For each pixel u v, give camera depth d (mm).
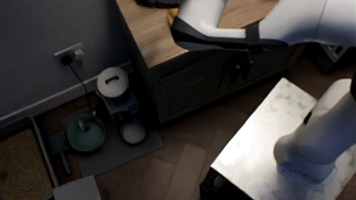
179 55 1236
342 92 892
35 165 1952
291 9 612
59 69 1773
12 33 1418
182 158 1886
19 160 1977
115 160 1928
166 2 802
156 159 1904
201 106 1870
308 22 601
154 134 1941
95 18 1531
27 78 1736
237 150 1269
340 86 906
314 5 586
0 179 1959
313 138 873
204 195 1814
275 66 1781
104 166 1927
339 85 911
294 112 1280
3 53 1504
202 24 725
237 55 1459
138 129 1956
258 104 1915
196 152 1885
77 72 1862
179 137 1922
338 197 1723
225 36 699
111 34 1679
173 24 758
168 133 1937
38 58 1628
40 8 1355
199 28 726
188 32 730
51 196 1790
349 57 1908
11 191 1927
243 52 1456
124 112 1873
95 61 1835
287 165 1191
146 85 1662
